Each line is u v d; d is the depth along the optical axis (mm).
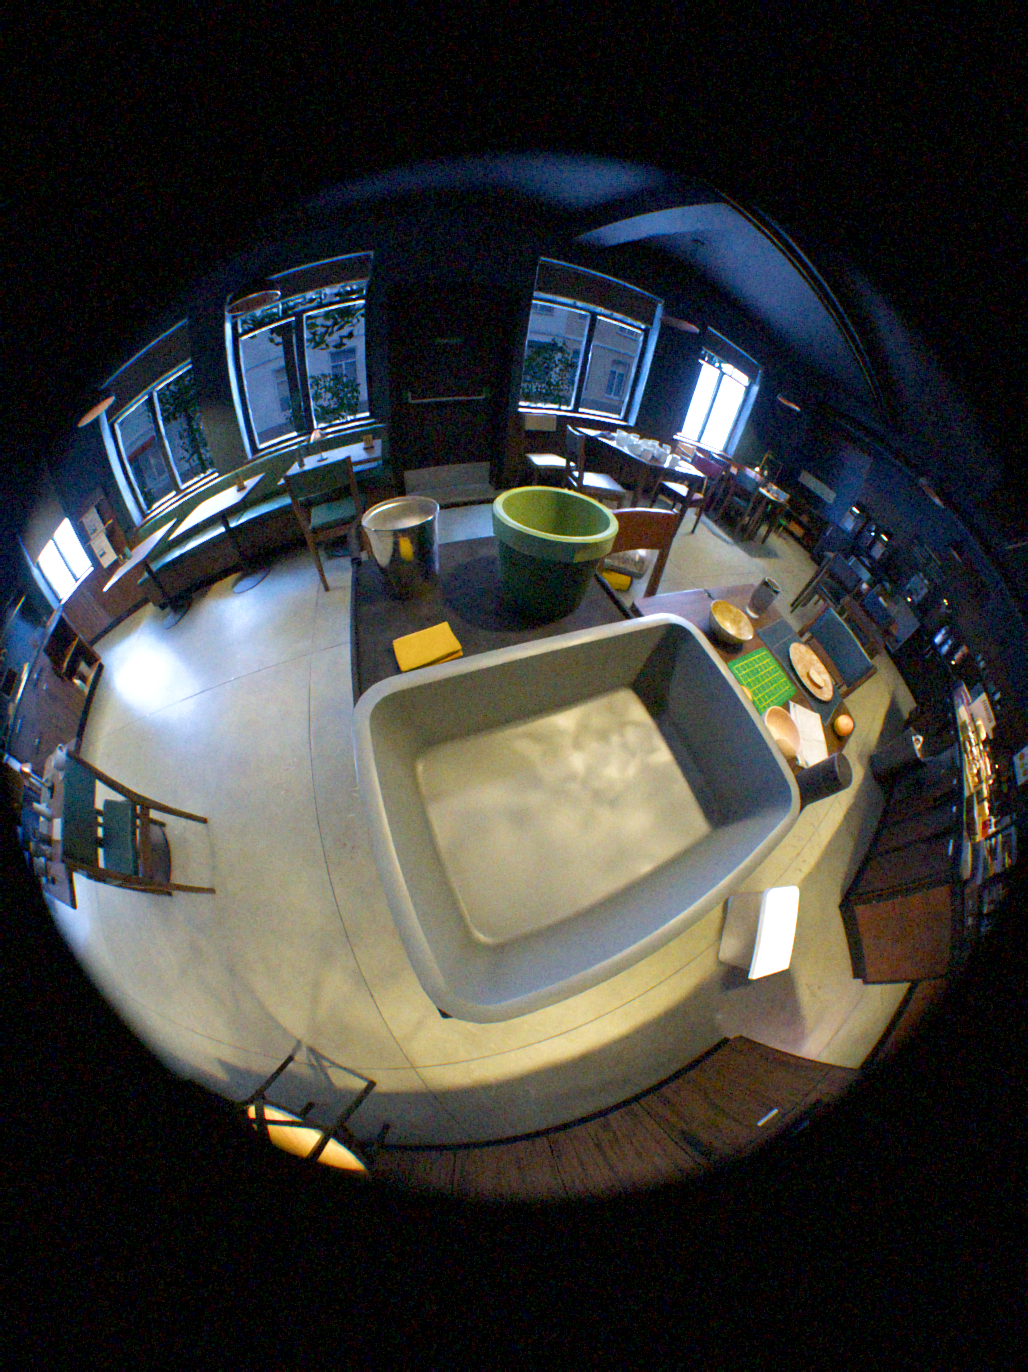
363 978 648
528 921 260
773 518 2978
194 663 1258
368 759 223
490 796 338
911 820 682
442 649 430
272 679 1303
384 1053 437
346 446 1588
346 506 1526
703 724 360
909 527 1668
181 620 1437
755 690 639
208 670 1254
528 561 411
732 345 1504
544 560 400
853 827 1085
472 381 1845
